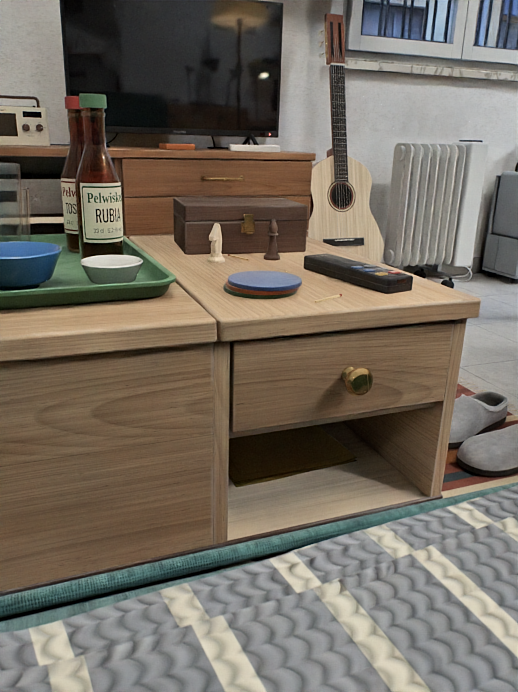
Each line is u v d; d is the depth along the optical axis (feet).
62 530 2.058
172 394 2.043
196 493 2.207
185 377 2.040
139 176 6.005
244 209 3.058
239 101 6.833
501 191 8.952
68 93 6.246
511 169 9.300
